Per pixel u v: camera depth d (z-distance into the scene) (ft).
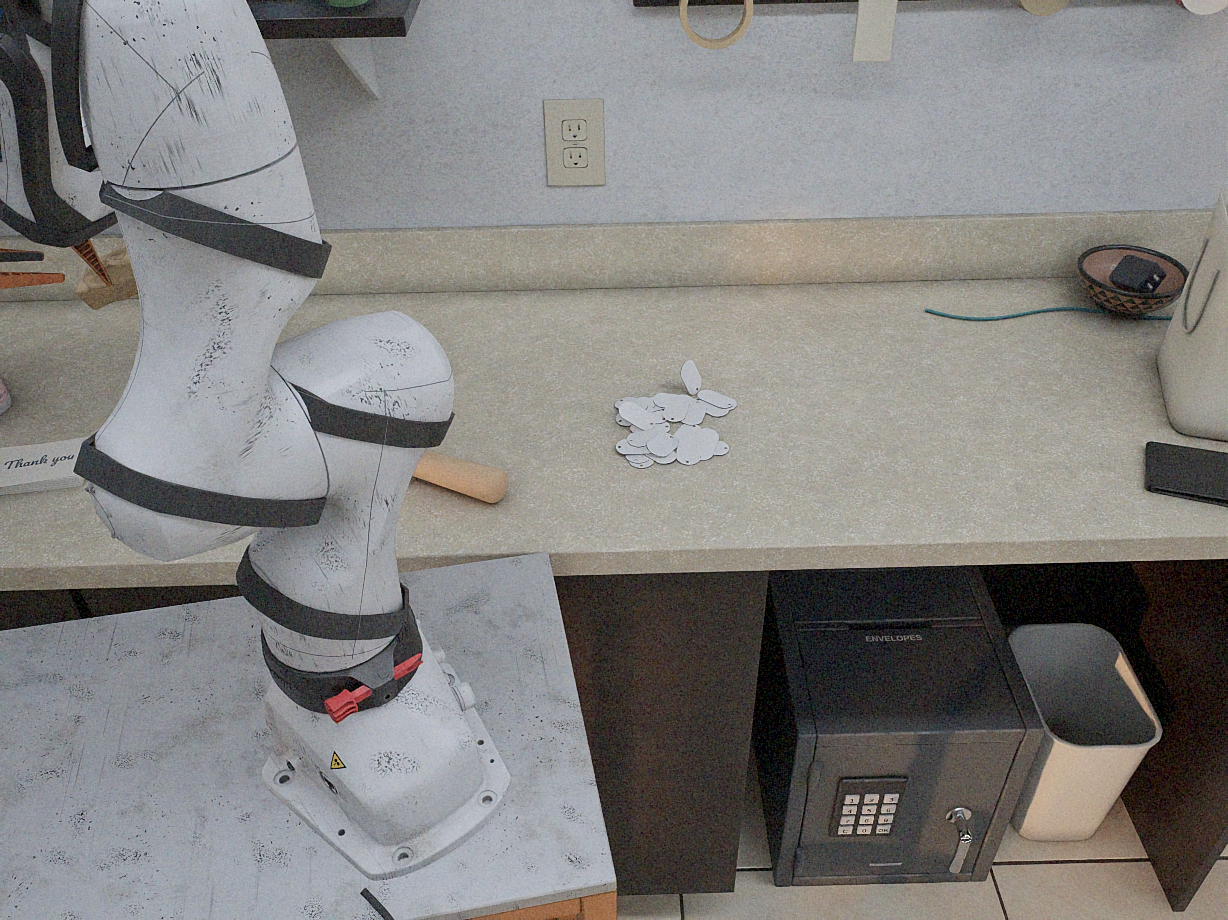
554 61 4.545
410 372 2.394
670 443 4.199
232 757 3.012
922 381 4.538
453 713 2.826
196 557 3.753
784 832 5.538
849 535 3.797
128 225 1.966
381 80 4.579
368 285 5.143
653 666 4.357
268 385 2.156
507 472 4.098
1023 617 6.715
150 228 1.937
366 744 2.695
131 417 2.114
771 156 4.838
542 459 4.157
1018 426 4.283
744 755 4.760
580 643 4.256
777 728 5.634
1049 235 5.062
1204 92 4.703
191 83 1.808
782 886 5.879
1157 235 5.076
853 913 5.768
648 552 3.761
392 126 4.708
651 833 5.143
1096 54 4.585
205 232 1.917
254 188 1.941
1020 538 3.774
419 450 2.502
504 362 4.694
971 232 5.041
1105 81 4.660
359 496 2.442
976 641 5.457
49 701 3.177
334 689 2.666
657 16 4.438
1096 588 6.535
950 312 4.972
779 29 4.484
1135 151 4.868
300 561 2.516
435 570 3.584
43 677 3.248
